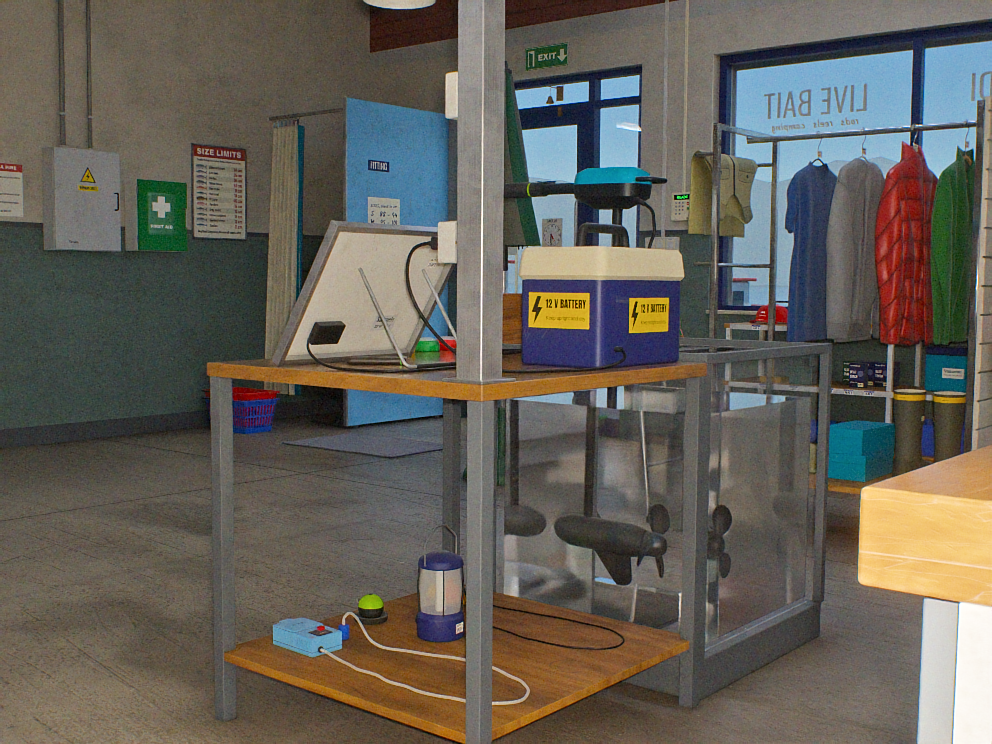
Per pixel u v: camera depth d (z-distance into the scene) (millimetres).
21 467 6016
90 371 7103
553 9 7635
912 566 445
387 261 2509
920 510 442
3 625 3267
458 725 2145
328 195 8511
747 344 3308
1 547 4218
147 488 5445
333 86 8486
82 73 6944
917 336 4422
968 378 4042
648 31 7184
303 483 5618
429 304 2702
